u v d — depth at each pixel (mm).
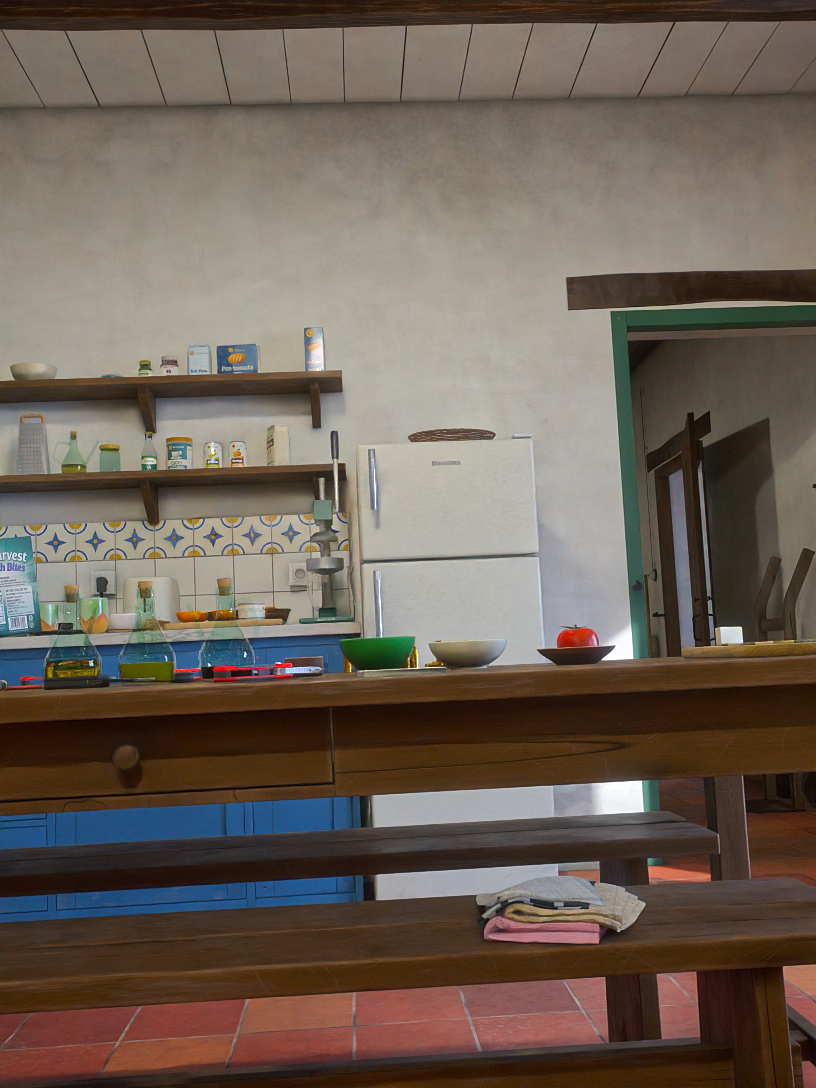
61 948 1325
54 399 3908
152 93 3989
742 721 1393
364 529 3306
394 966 1211
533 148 4142
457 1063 1345
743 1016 1304
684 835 1905
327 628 3302
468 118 4139
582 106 4168
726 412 6301
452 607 3295
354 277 4051
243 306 4018
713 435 6538
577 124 4160
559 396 4046
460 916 1389
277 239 4050
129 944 1328
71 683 1475
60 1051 2267
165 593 3589
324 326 4027
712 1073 1346
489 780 1369
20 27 3319
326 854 1880
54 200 4021
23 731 1345
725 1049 1351
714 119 4191
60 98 3993
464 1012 2389
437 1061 1354
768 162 4185
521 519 3334
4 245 3993
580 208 4127
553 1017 2330
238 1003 2529
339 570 3461
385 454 3333
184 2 3284
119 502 3920
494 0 3337
